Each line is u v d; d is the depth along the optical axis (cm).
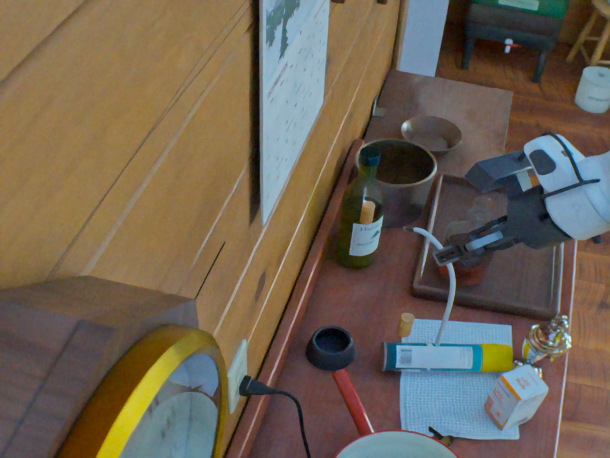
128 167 55.1
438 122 189.9
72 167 46.6
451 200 170.0
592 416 228.9
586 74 333.8
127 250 59.0
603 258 276.8
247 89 80.0
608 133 330.5
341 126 152.3
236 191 86.7
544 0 319.4
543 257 158.8
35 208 43.3
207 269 83.1
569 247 162.2
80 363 35.7
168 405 49.4
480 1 328.2
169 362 39.7
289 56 88.8
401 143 164.3
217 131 73.8
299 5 87.2
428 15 249.4
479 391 135.8
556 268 154.6
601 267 273.6
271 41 79.6
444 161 184.7
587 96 336.4
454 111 199.0
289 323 136.9
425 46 259.6
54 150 43.8
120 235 56.9
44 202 44.2
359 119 176.3
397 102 200.8
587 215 80.6
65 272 49.2
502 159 88.3
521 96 346.9
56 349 36.2
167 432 50.7
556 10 321.4
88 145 47.9
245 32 75.0
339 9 118.8
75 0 41.3
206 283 84.1
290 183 115.6
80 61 43.8
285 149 99.1
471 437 128.7
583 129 331.6
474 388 136.2
